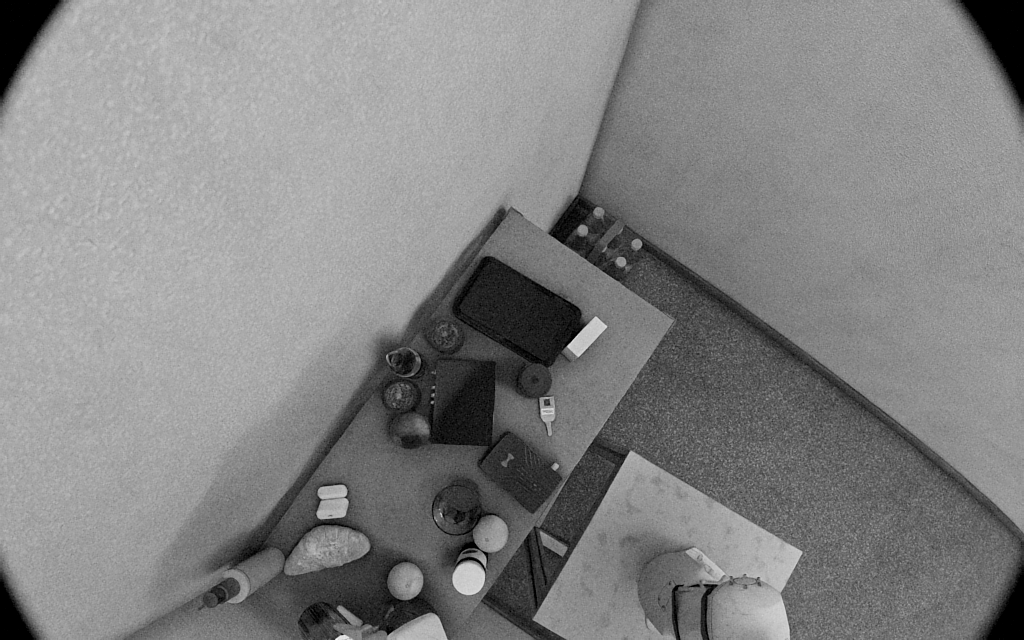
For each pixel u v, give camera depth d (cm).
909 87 70.2
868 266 114.3
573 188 165.6
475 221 90.1
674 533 95.7
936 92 67.4
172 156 27.0
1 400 24.7
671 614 78.8
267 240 40.5
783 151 102.0
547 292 91.9
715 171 123.1
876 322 131.0
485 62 54.2
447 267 92.8
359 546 86.0
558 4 60.4
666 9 89.3
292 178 38.3
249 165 33.2
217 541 73.1
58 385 28.7
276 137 33.8
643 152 135.7
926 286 105.5
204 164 29.6
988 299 94.1
